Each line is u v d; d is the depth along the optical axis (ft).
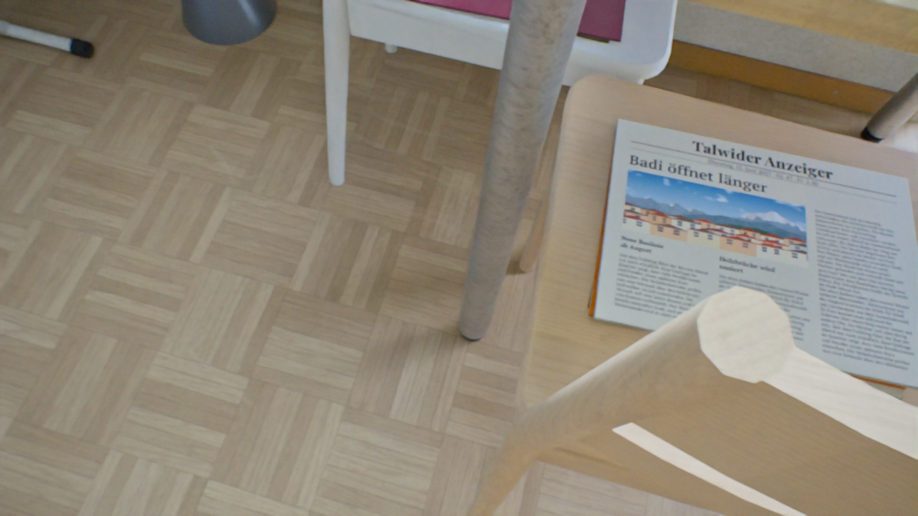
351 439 3.065
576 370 1.737
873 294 1.833
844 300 1.819
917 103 3.650
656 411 0.680
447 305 3.400
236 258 3.459
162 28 4.173
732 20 3.862
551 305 1.819
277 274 3.429
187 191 3.630
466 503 2.962
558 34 1.387
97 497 2.887
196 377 3.158
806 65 4.001
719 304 0.496
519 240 3.598
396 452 3.049
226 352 3.223
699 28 3.975
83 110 3.847
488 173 1.953
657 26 2.341
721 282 1.824
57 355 3.170
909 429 0.529
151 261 3.425
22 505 2.855
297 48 4.152
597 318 1.761
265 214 3.589
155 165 3.697
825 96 4.124
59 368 3.141
